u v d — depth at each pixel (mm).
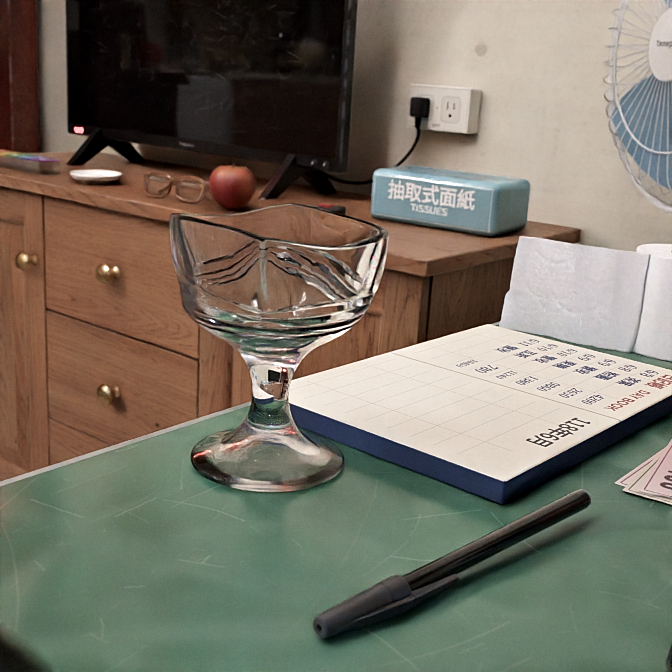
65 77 2205
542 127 1478
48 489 398
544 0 1440
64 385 1695
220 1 1646
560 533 386
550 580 349
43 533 361
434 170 1433
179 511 385
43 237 1659
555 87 1453
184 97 1743
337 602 327
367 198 1657
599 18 1392
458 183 1339
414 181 1377
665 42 1059
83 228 1581
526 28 1467
